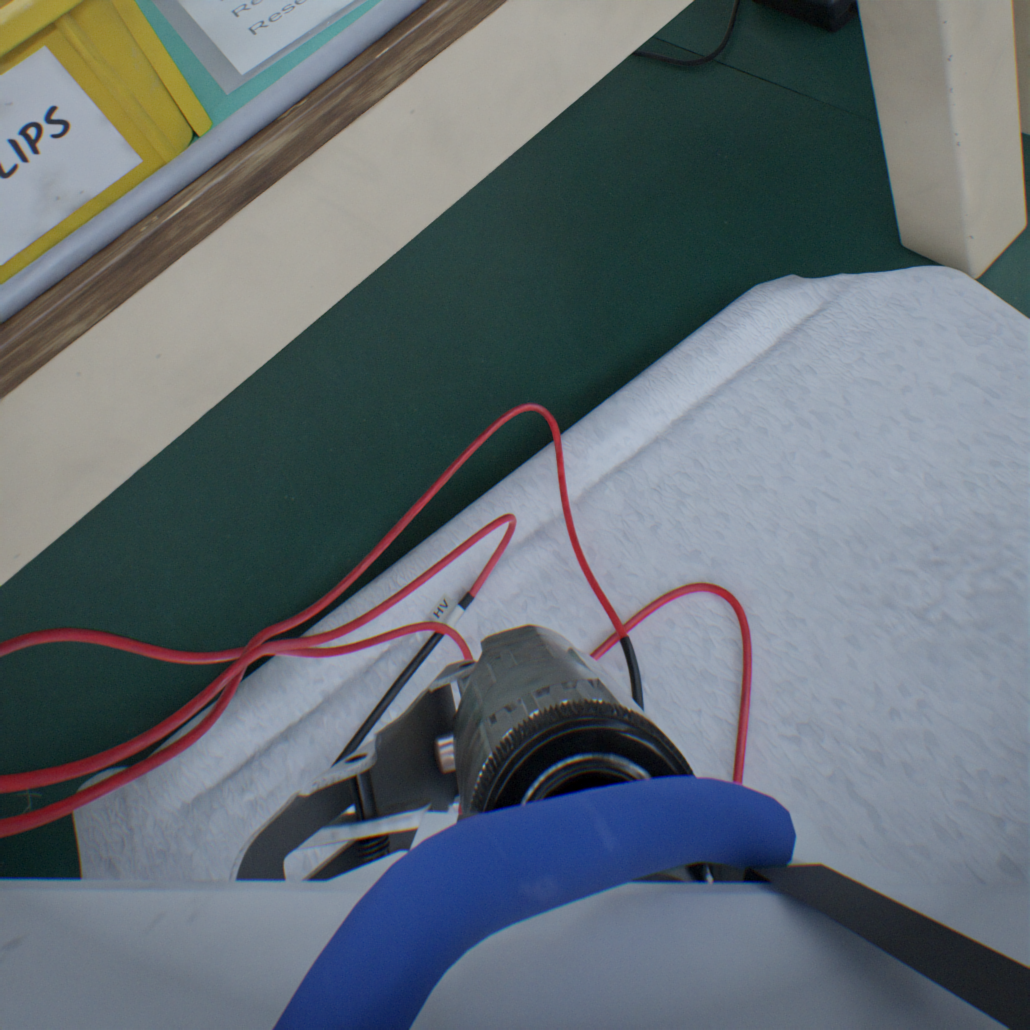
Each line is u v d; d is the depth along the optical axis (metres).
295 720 0.501
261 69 0.305
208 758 0.495
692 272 0.650
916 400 0.496
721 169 0.705
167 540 0.653
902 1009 0.079
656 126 0.762
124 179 0.278
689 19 0.842
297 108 0.281
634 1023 0.078
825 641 0.434
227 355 0.296
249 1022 0.079
